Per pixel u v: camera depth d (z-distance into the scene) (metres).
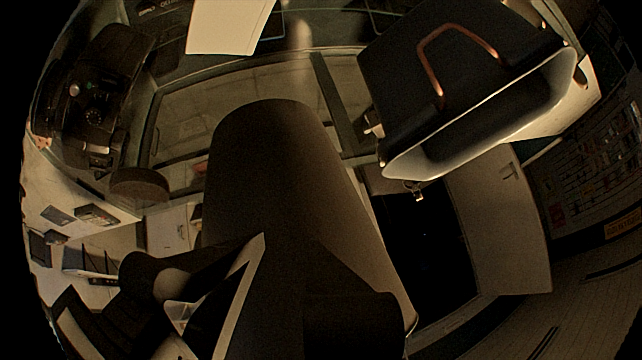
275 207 0.186
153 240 1.224
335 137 1.793
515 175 1.316
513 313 1.762
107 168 0.104
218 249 0.075
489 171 1.605
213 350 0.053
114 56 0.059
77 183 0.155
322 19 0.521
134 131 0.390
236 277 0.083
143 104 0.430
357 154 0.501
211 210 0.192
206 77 0.565
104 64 0.052
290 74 1.267
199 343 0.054
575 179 1.726
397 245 8.001
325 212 0.202
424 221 5.708
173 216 1.334
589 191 1.463
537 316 1.319
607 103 0.790
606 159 1.034
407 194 5.924
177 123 1.220
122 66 0.069
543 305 1.416
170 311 1.310
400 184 1.910
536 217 1.148
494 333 1.618
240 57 0.559
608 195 1.074
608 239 1.031
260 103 0.233
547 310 1.262
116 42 0.057
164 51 0.335
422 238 6.731
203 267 0.058
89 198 0.206
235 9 0.076
